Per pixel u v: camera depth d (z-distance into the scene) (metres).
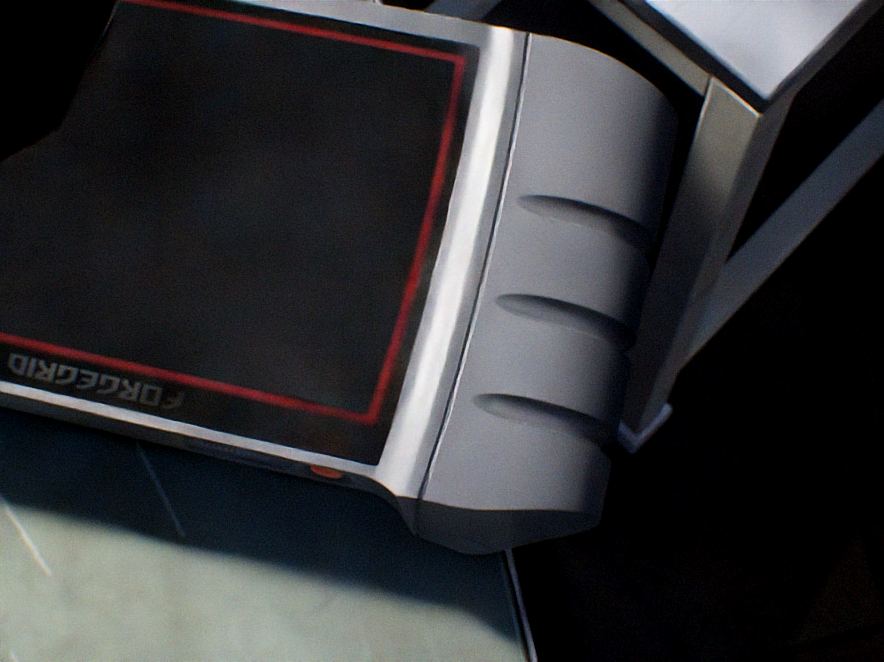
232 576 0.379
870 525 1.203
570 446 0.350
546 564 1.199
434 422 0.350
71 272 0.364
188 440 0.360
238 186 0.370
